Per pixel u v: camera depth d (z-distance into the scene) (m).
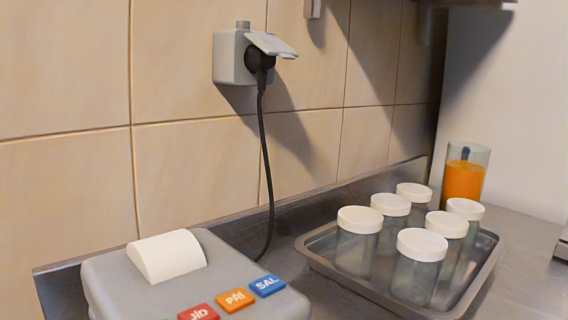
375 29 0.708
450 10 0.834
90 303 0.286
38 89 0.329
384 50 0.748
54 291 0.339
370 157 0.802
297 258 0.548
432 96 0.979
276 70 0.549
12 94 0.311
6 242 0.334
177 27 0.421
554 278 0.466
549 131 0.693
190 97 0.459
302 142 0.629
